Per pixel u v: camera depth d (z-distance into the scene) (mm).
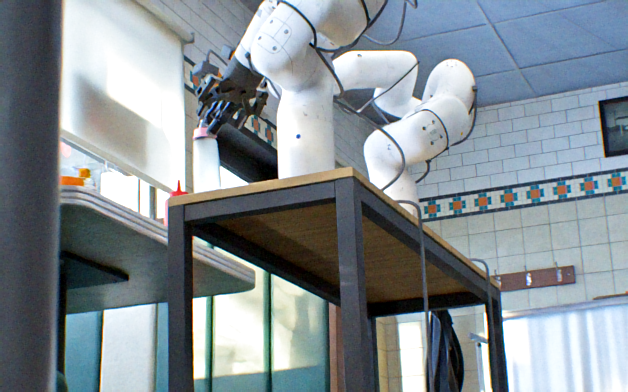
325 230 2033
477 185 6896
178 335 1801
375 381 2561
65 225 1966
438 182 6993
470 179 6921
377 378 2576
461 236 6852
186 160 4815
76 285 2319
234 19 5488
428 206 6976
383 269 2316
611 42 6214
